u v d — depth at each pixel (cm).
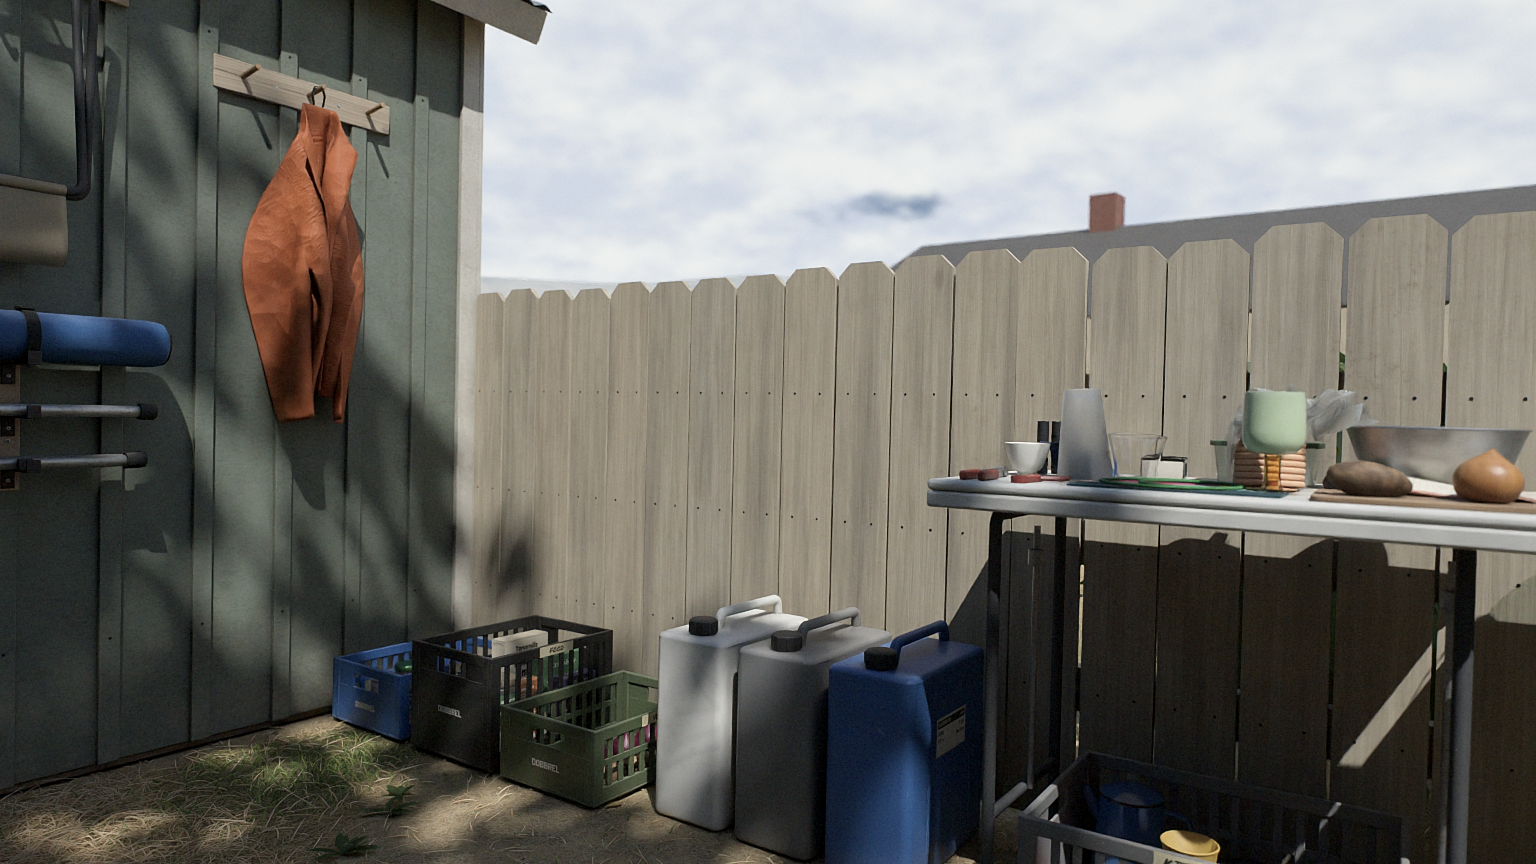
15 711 207.7
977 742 194.2
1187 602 183.2
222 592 242.5
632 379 264.1
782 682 184.7
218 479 240.9
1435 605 194.0
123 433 223.2
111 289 219.1
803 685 182.0
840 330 226.5
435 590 294.3
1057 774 183.3
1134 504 136.9
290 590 256.9
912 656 186.7
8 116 202.5
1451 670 134.9
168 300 230.2
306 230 244.4
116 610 221.8
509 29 293.2
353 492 269.6
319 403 262.1
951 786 184.2
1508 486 116.3
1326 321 170.2
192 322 234.8
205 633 238.1
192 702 236.1
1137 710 188.7
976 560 207.4
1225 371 179.4
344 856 181.8
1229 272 179.0
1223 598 179.7
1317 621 171.1
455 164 295.8
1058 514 142.8
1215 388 180.4
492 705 222.2
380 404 277.2
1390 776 164.9
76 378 215.2
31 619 209.6
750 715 189.0
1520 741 155.0
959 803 187.6
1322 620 170.7
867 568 222.5
